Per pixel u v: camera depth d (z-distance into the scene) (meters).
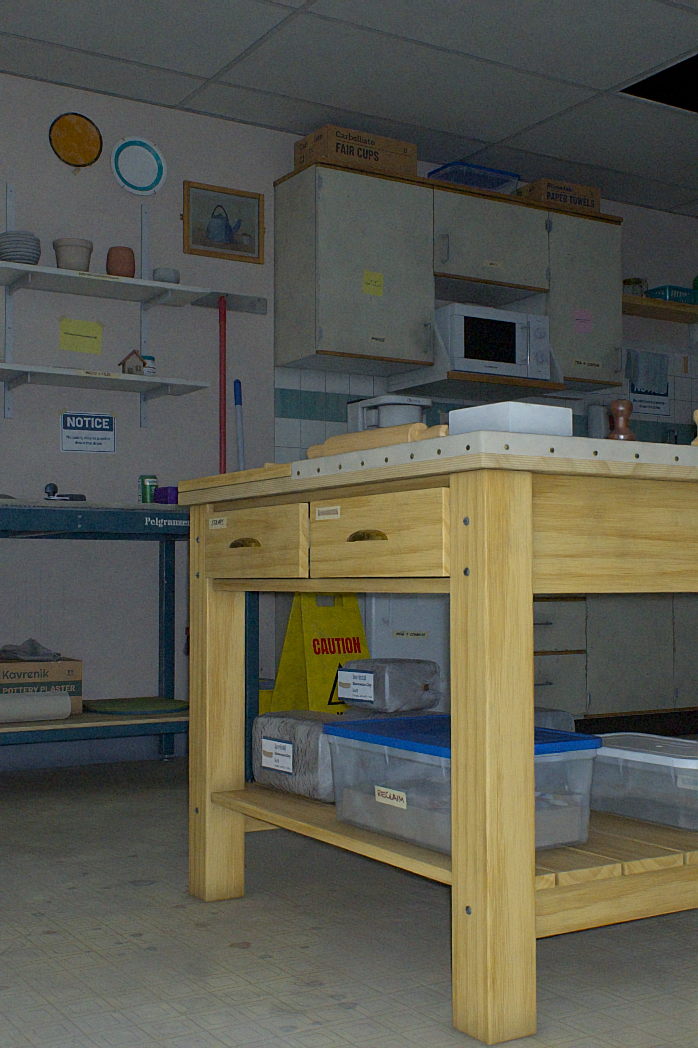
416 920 2.294
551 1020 1.771
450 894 2.485
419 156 5.063
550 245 5.005
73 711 3.803
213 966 2.022
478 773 1.702
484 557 1.702
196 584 2.491
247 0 3.703
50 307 4.271
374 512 1.925
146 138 4.478
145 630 4.405
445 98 4.443
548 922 1.765
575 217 5.080
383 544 1.902
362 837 2.005
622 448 1.811
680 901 1.899
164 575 4.368
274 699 3.967
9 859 2.805
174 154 4.532
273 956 2.076
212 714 2.444
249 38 3.960
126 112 4.442
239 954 2.087
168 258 4.505
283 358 4.645
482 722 1.697
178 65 4.164
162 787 3.784
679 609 4.936
